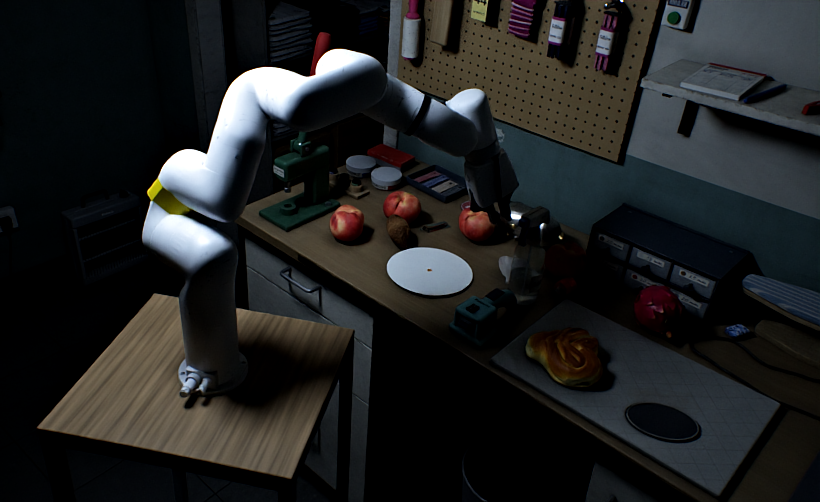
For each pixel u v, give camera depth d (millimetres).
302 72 3672
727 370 1485
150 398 1342
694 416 1364
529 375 1426
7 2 2595
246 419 1309
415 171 2156
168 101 3111
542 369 1442
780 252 1601
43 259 3064
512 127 1947
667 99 1642
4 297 2984
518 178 1994
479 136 1475
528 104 1866
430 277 1691
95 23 2834
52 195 2980
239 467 1223
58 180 2972
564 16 1662
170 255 1238
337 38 3318
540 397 1395
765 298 1544
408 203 1849
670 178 1702
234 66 3218
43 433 1282
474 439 2469
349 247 1794
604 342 1523
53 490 1358
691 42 1568
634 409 1362
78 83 2876
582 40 1708
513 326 1569
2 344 2756
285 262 1878
